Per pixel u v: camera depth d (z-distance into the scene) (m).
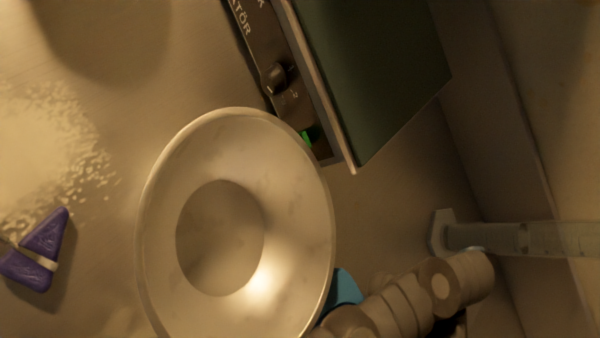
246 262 0.323
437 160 0.502
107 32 0.282
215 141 0.292
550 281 0.513
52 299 0.247
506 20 0.424
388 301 0.160
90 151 0.268
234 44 0.343
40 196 0.248
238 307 0.311
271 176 0.329
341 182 0.401
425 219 0.476
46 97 0.256
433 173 0.494
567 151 0.439
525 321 0.578
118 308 0.269
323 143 0.307
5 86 0.244
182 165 0.281
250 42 0.325
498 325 0.550
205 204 0.307
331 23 0.276
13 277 0.228
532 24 0.407
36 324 0.241
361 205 0.415
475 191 0.538
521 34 0.419
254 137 0.303
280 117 0.340
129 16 0.292
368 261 0.413
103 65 0.278
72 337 0.252
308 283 0.312
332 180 0.394
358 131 0.281
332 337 0.147
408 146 0.470
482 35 0.433
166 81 0.304
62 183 0.257
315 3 0.269
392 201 0.444
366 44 0.295
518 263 0.539
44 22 0.259
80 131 0.266
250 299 0.318
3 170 0.239
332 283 0.332
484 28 0.428
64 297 0.251
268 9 0.287
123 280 0.273
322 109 0.295
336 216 0.393
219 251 0.307
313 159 0.302
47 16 0.261
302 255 0.325
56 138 0.256
